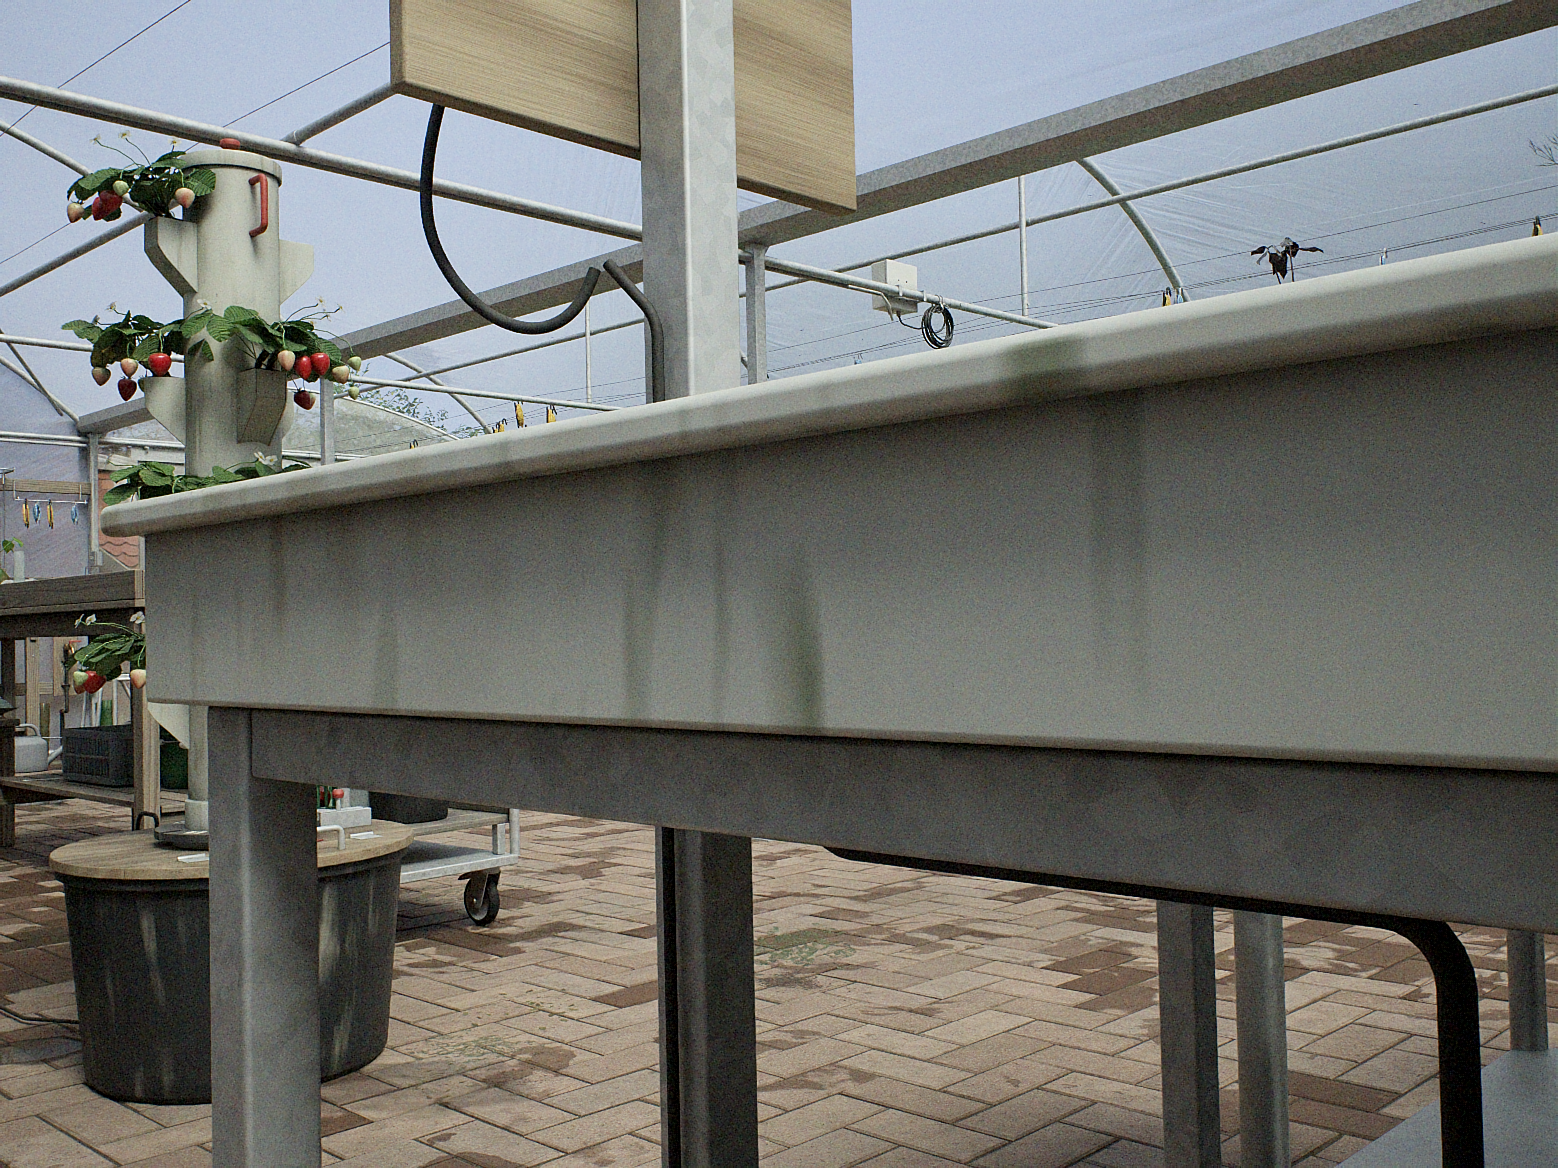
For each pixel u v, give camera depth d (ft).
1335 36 11.588
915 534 0.943
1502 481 0.692
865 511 0.973
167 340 8.343
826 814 1.067
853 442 0.981
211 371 8.098
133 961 7.432
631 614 1.142
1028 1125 6.877
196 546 1.694
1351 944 10.480
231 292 8.126
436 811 11.558
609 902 12.745
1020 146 13.701
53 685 29.447
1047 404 0.872
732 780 1.137
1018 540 0.886
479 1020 8.965
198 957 7.404
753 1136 2.636
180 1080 7.437
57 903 13.337
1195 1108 3.275
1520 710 0.686
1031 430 0.880
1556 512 0.676
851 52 3.149
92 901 7.521
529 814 19.057
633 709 1.140
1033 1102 7.208
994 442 0.899
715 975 2.584
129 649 8.095
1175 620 0.812
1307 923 11.224
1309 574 0.758
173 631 1.737
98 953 7.528
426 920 12.133
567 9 2.594
